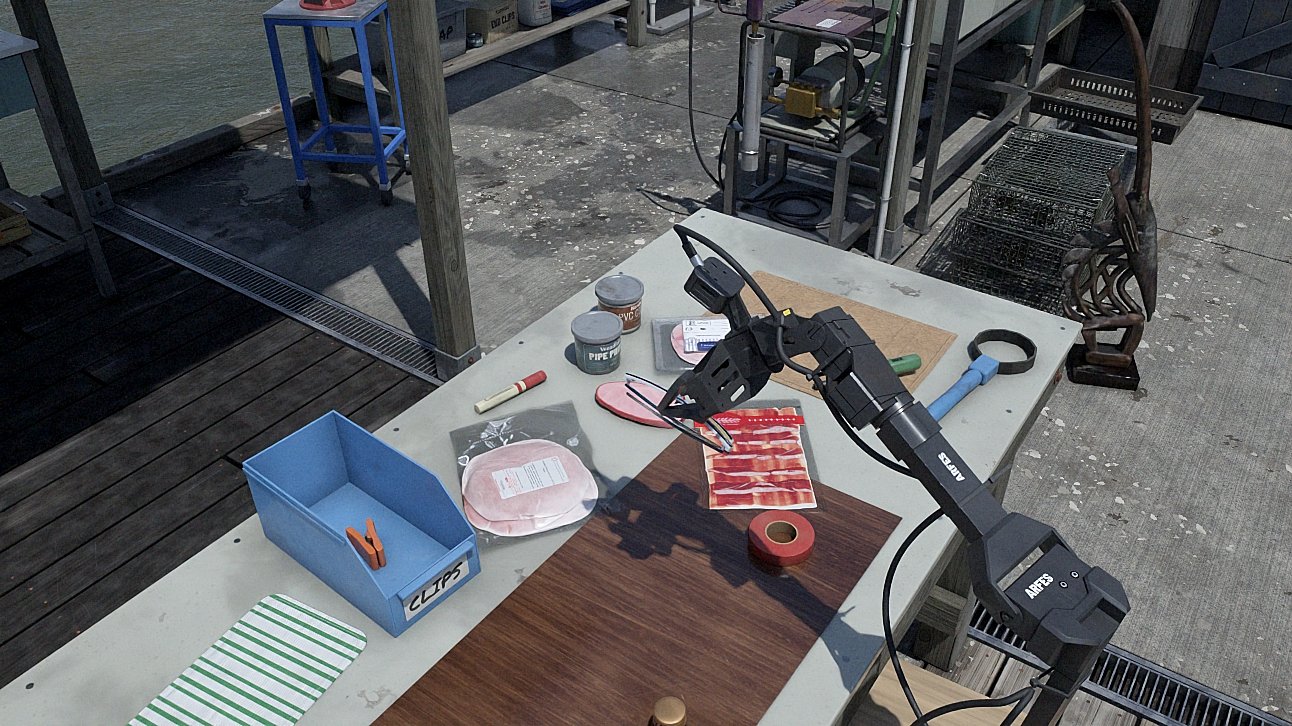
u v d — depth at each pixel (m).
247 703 1.112
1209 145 4.608
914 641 2.261
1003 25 3.875
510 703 1.114
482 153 4.500
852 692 1.134
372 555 1.260
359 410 2.958
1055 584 0.867
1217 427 2.893
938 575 1.399
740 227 2.057
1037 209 3.228
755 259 1.948
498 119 4.835
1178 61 4.969
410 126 2.606
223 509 2.610
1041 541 0.895
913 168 4.374
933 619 2.080
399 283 3.561
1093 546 2.502
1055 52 5.705
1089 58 5.623
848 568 1.282
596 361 1.615
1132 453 2.798
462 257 2.857
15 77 2.973
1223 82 4.831
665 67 5.456
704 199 4.116
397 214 4.005
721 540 1.323
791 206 3.881
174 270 3.639
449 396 1.585
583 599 1.239
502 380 1.620
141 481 2.698
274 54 3.762
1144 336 3.286
